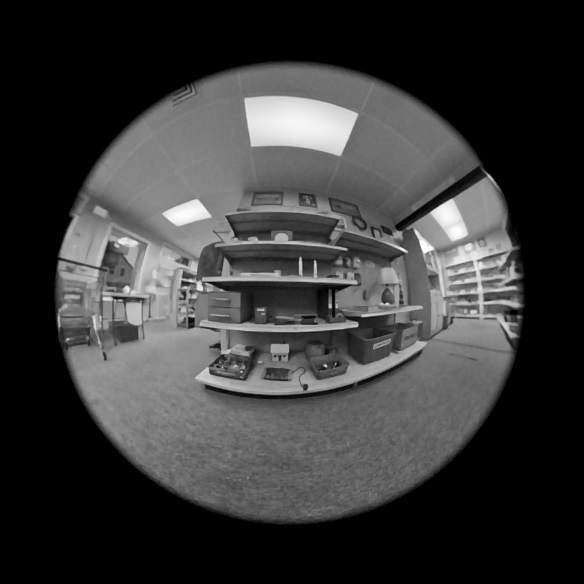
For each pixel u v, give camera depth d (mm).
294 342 1036
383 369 526
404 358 550
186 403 294
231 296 655
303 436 252
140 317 1086
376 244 978
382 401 351
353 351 804
